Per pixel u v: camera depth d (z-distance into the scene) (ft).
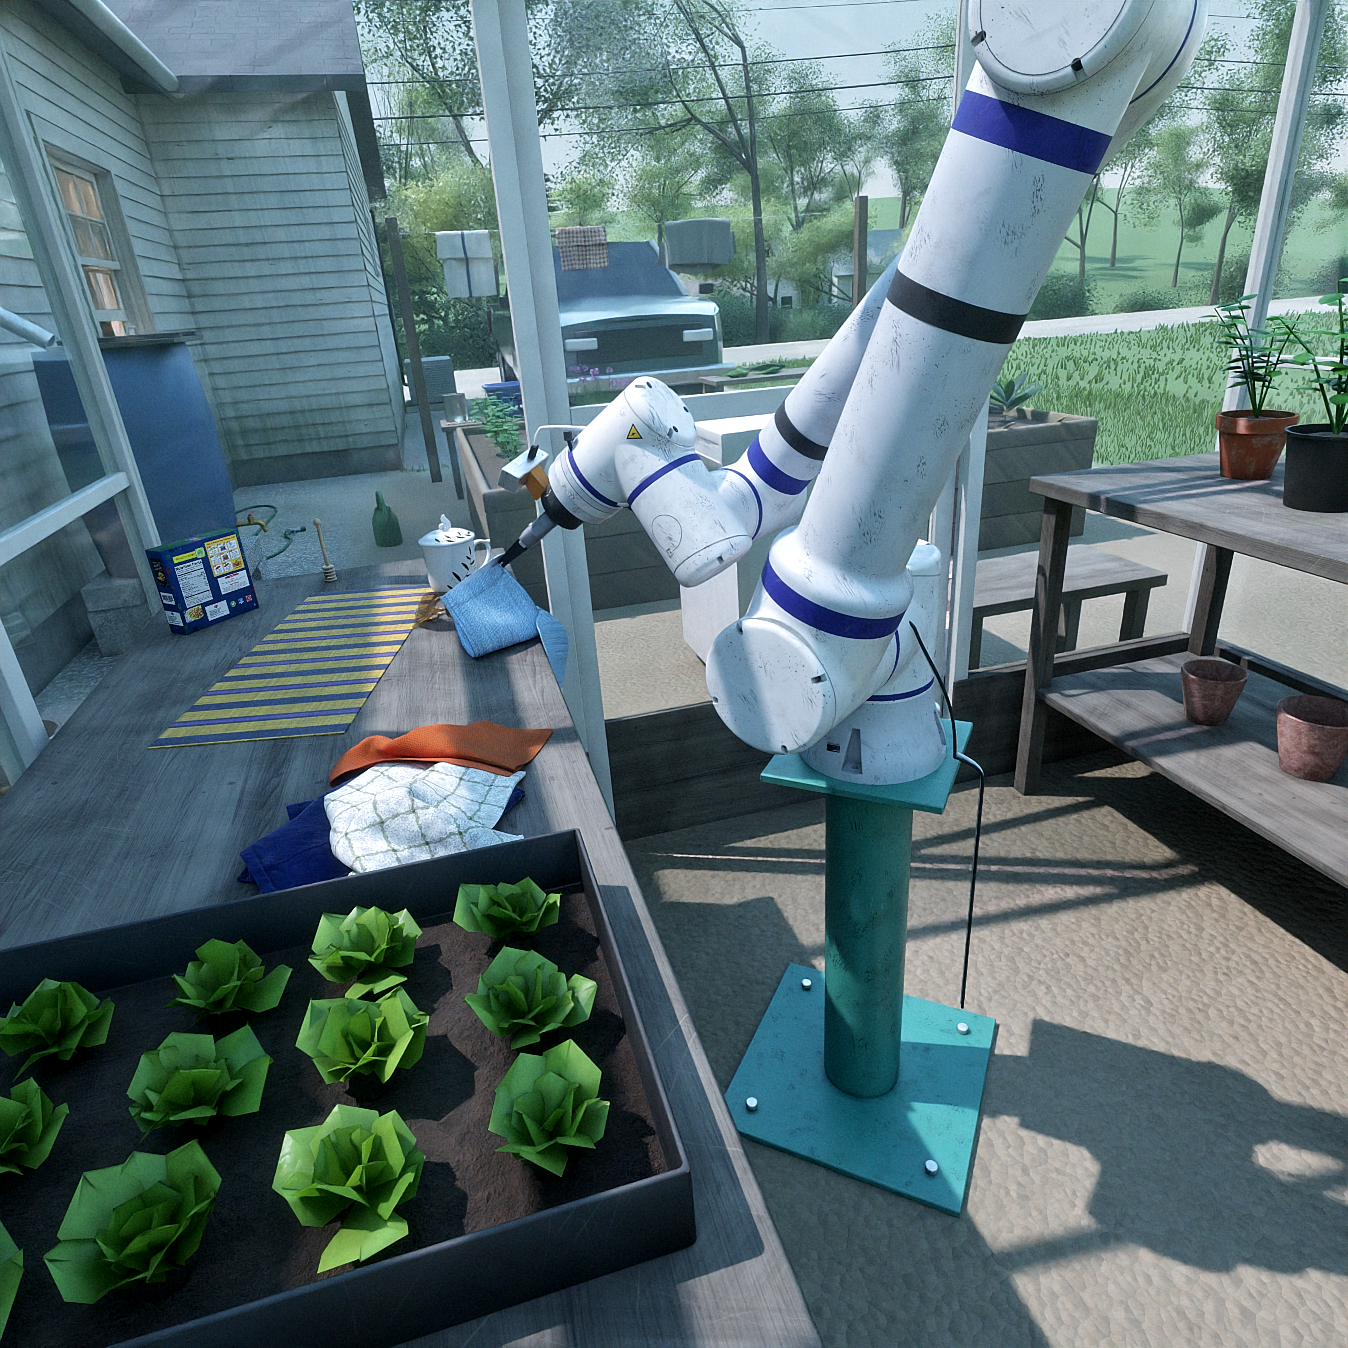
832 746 3.693
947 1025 4.983
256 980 1.965
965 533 6.508
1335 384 4.735
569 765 2.818
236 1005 1.829
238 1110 1.555
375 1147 1.419
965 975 4.142
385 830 2.276
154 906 2.273
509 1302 1.300
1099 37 1.850
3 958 1.878
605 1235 1.303
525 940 1.963
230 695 3.518
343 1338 1.230
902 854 3.996
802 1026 5.044
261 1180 1.500
